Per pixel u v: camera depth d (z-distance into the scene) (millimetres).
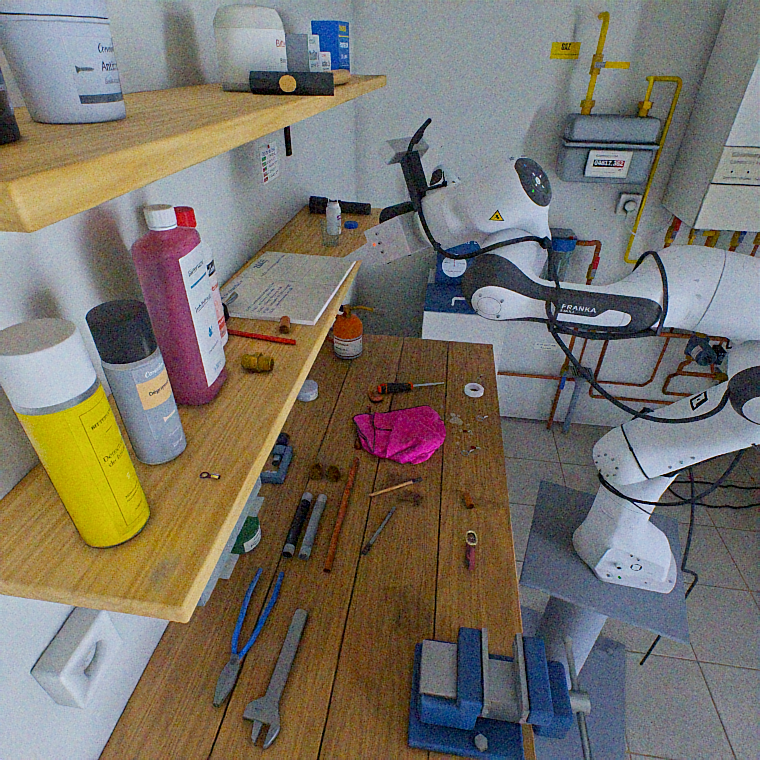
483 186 641
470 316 1836
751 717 1479
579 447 2487
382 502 1036
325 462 1135
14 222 207
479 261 660
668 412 859
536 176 631
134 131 323
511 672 677
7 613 489
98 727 653
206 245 640
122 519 414
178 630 803
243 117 409
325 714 704
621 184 1958
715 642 1667
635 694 1528
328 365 1486
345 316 1469
